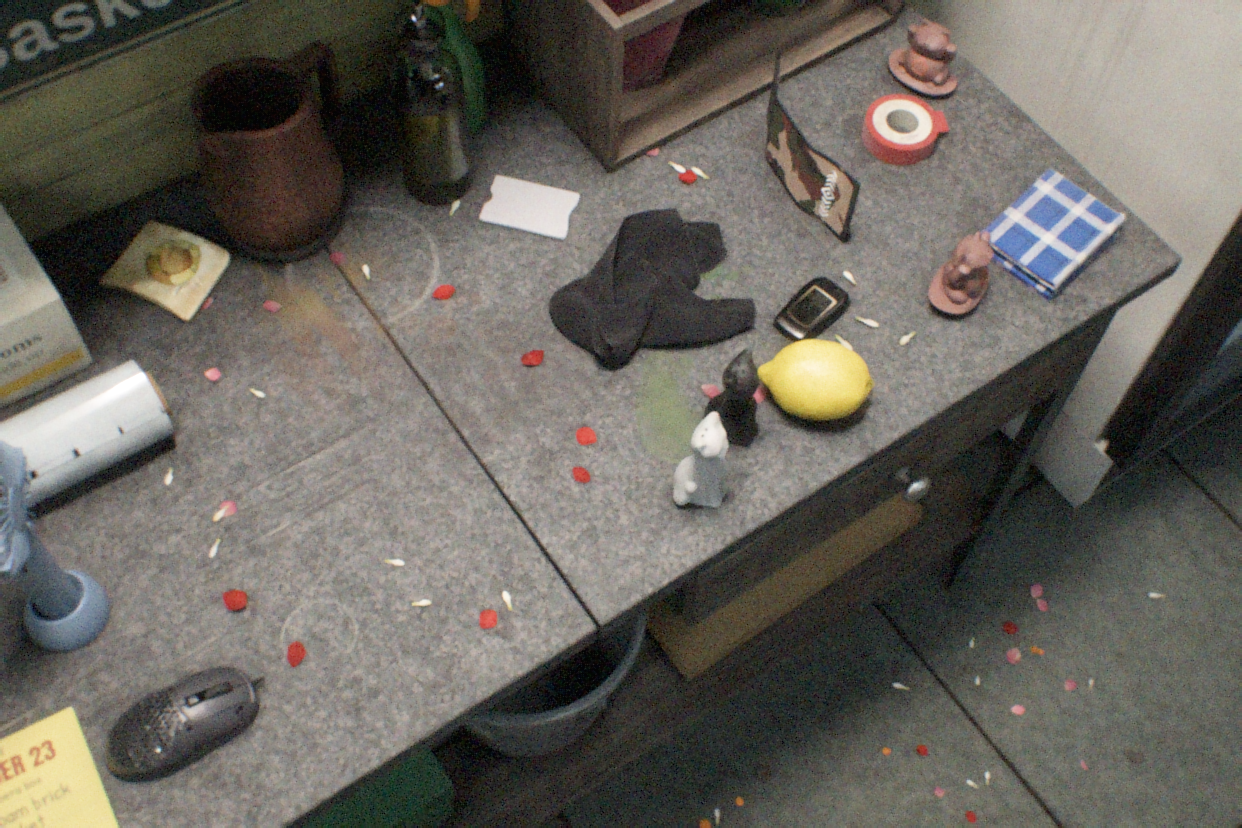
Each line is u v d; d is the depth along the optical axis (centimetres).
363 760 113.9
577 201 144.4
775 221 144.8
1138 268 143.6
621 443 130.3
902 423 132.7
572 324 135.0
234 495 125.7
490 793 172.1
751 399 126.2
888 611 209.8
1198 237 167.0
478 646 119.3
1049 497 221.1
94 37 124.8
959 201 147.2
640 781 194.9
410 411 131.1
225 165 127.1
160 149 140.7
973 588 212.4
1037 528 218.2
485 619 120.5
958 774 197.4
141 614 119.5
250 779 112.7
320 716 115.6
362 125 149.0
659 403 132.6
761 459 130.0
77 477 122.0
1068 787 197.1
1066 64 171.6
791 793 194.9
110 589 120.6
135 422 122.2
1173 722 202.7
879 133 148.3
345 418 130.4
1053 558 215.6
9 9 117.9
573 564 123.7
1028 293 141.4
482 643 119.5
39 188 135.2
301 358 133.6
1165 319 178.6
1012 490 188.3
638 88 151.3
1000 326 139.1
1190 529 219.2
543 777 173.4
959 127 152.7
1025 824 194.1
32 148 131.4
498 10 154.7
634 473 128.7
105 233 140.2
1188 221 167.1
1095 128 172.7
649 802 193.4
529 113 151.0
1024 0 172.4
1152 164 167.5
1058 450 212.3
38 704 115.1
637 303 136.0
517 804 171.5
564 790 172.6
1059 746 200.1
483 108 147.5
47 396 130.2
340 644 118.9
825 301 138.0
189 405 130.4
